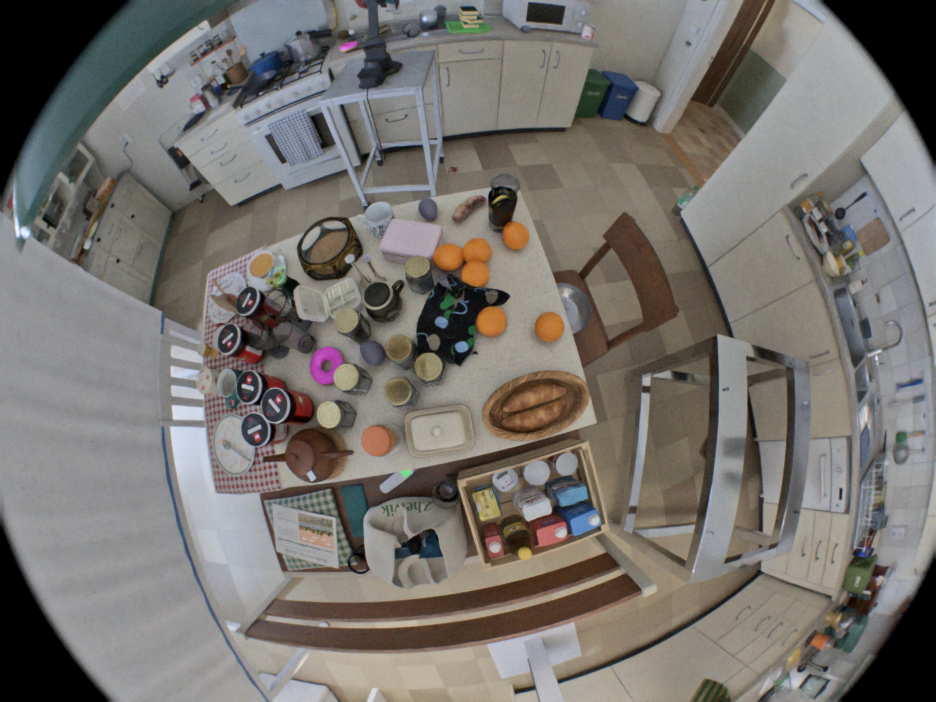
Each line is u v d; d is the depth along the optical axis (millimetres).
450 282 803
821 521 763
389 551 781
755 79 1444
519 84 1445
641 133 2041
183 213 1853
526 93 1524
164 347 752
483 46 1132
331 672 1141
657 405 1543
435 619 1284
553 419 744
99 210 885
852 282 736
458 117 1662
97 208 875
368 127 1508
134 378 610
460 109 1597
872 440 602
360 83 905
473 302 839
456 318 826
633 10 1021
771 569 1080
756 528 1353
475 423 775
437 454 739
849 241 670
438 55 1154
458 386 794
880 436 594
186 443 1441
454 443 709
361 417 773
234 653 528
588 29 1009
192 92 927
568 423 713
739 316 1447
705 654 817
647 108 1848
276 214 1792
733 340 833
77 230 769
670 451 1489
